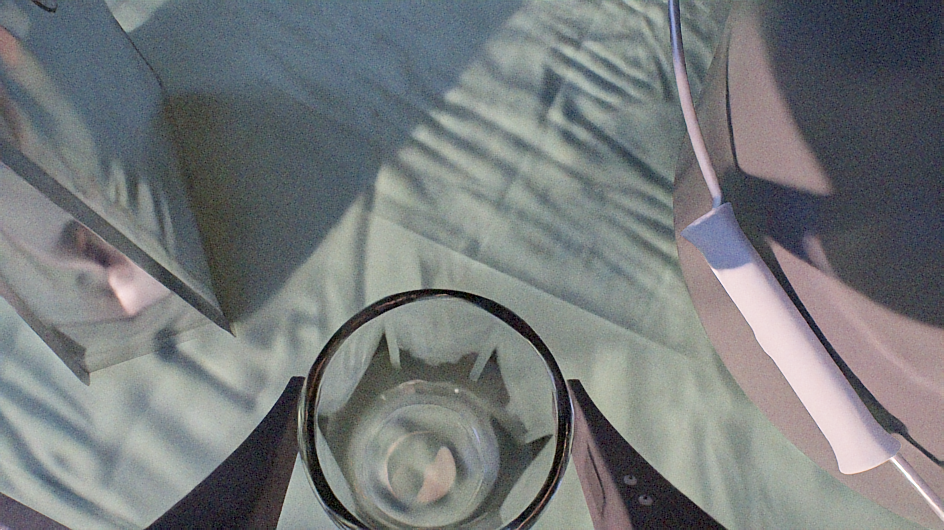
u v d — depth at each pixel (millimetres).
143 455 246
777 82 174
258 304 275
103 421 250
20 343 258
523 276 293
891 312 159
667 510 123
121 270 215
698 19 368
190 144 302
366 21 343
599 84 342
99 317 222
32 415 248
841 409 182
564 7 361
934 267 140
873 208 149
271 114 313
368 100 323
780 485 267
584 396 166
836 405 183
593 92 339
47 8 173
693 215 254
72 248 205
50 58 163
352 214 296
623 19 362
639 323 289
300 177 301
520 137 323
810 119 161
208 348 265
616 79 344
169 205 217
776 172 183
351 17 343
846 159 152
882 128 138
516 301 287
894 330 161
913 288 148
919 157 131
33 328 199
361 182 303
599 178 318
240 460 133
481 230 300
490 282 290
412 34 342
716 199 200
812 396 186
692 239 201
